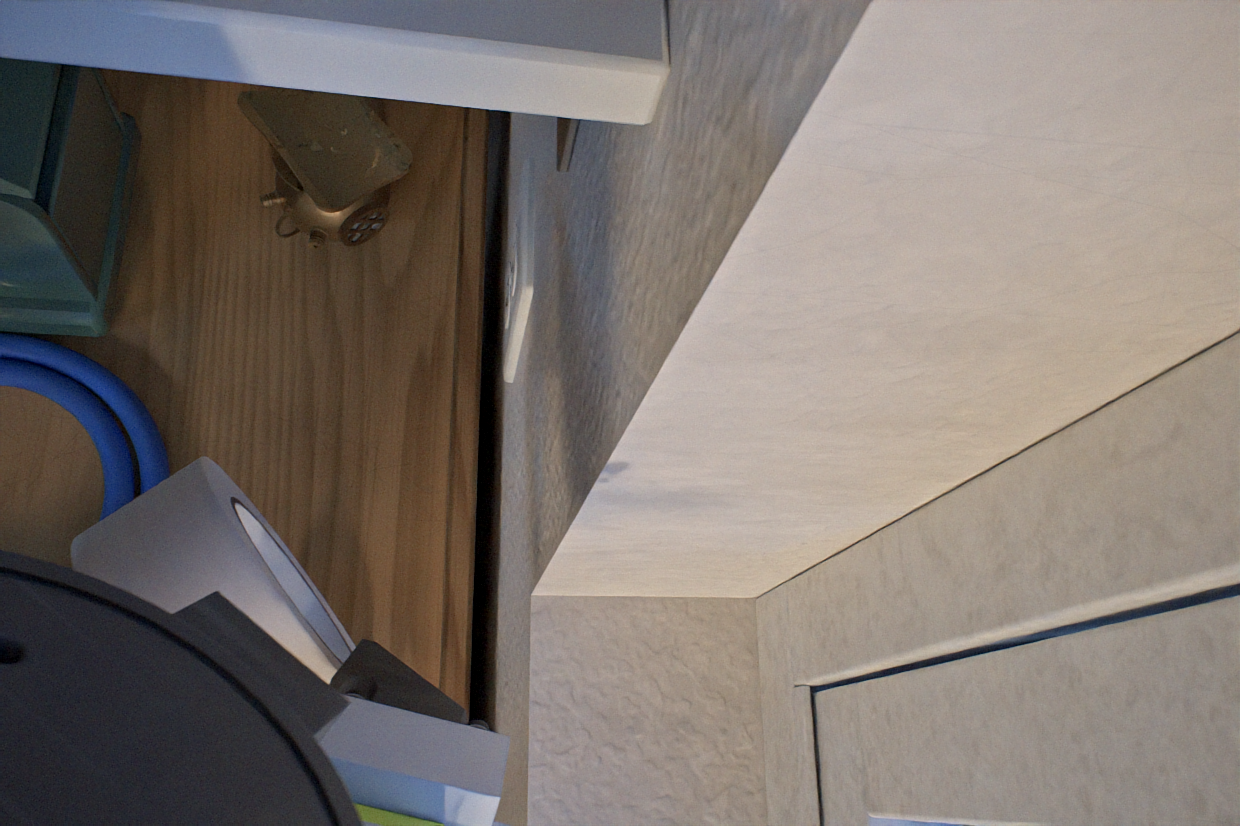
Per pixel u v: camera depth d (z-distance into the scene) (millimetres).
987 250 140
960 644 253
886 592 292
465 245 635
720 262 142
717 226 145
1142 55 102
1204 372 174
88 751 78
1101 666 205
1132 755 195
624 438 214
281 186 641
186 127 698
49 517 599
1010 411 204
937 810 268
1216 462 170
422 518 644
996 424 211
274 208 692
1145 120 112
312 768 91
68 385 611
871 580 302
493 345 788
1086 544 203
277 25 167
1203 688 178
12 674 79
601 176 259
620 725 385
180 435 630
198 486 274
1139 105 110
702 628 403
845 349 172
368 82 181
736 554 330
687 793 382
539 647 388
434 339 685
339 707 102
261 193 694
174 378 641
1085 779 209
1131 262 144
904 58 102
